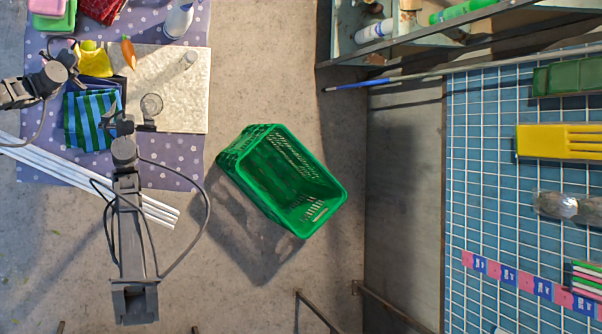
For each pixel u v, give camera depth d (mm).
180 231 1639
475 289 1094
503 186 1030
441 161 1244
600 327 809
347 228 1656
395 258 1461
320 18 1697
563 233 885
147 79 896
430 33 1047
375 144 1611
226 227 1644
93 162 888
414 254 1369
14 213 1627
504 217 1023
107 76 873
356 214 1659
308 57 1687
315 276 1643
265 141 1650
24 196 1631
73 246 1626
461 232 1150
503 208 1027
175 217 857
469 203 1128
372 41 1533
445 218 1217
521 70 998
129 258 507
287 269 1641
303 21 1694
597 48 774
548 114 929
